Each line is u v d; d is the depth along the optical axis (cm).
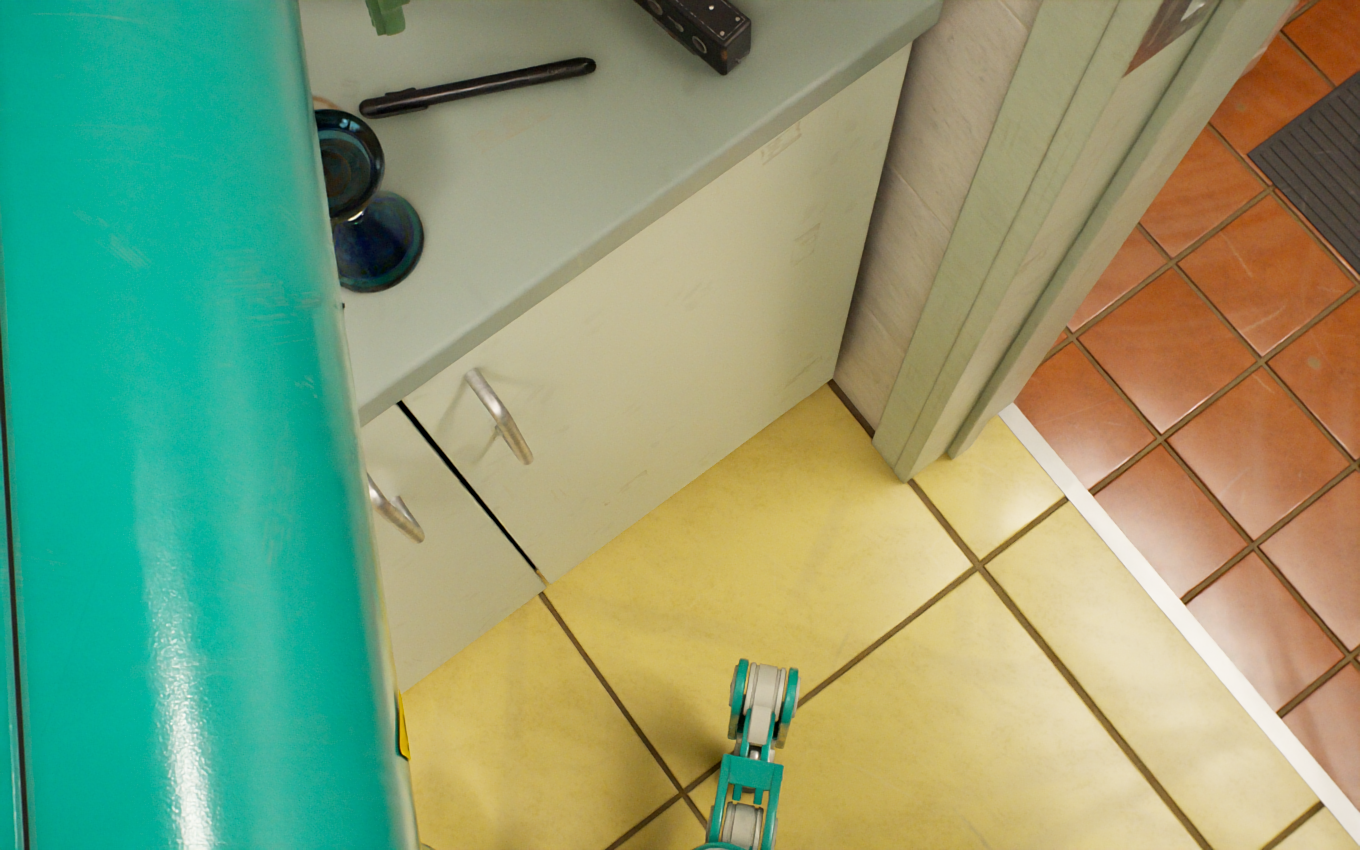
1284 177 174.0
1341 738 156.7
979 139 95.4
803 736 159.1
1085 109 78.7
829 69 81.2
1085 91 77.5
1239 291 170.8
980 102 92.0
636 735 159.8
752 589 163.6
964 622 161.7
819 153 95.3
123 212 19.7
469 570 127.0
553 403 103.1
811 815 156.8
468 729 160.7
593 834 157.1
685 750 159.1
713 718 160.0
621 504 143.9
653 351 108.2
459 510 110.1
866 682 160.3
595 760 159.2
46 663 17.2
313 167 23.4
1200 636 160.1
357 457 21.9
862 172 104.7
